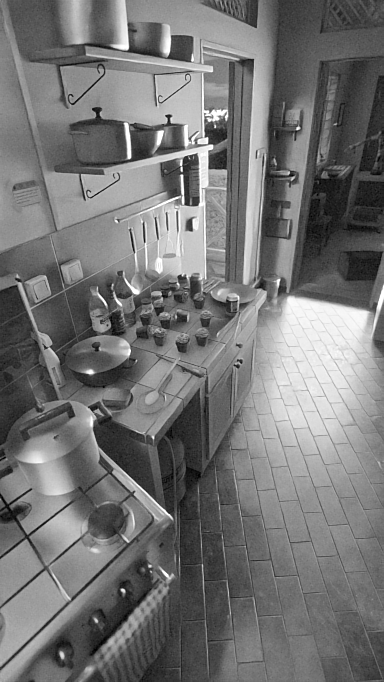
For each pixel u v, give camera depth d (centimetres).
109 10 104.1
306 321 343.6
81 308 156.2
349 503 186.6
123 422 124.7
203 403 171.6
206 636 141.7
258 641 139.8
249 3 239.5
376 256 408.8
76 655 86.9
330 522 178.5
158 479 138.7
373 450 214.4
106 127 117.2
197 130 208.8
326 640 139.4
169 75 172.5
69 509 102.6
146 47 129.3
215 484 198.5
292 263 376.5
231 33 217.1
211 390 173.8
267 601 150.9
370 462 207.3
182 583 157.7
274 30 274.2
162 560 103.5
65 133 128.6
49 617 80.8
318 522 178.7
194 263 247.2
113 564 89.8
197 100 201.1
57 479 97.0
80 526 98.3
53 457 91.9
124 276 178.2
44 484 97.6
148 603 94.3
